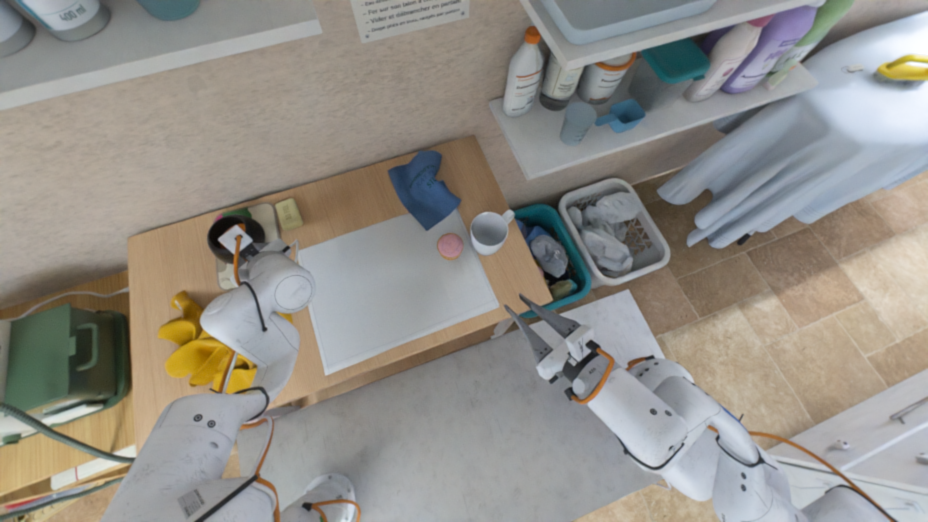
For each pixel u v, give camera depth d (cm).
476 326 81.6
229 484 35.3
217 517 32.5
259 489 36.5
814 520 49.7
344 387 142.4
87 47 41.1
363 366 78.0
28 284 92.2
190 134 71.0
